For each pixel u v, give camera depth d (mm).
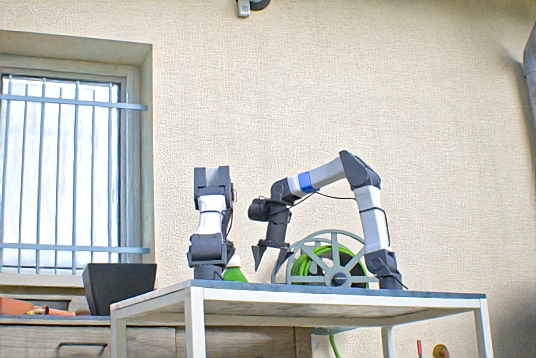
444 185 3148
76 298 2410
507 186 3264
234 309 1870
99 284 2075
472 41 3476
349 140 3060
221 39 3013
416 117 3213
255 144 2910
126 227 2716
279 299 1622
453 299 1909
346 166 2176
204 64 2950
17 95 2727
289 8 3176
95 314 2101
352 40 3233
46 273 2680
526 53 3462
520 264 3153
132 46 2913
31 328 1886
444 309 2059
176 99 2860
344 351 2754
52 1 2818
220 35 3018
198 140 2835
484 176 3237
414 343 2861
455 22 3478
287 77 3058
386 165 3081
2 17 2728
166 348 1987
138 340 1969
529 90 3433
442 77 3337
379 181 2196
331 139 3032
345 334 2778
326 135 3031
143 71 3017
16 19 2744
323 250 2643
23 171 2656
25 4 2776
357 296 1740
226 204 2013
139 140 2970
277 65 3061
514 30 3601
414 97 3245
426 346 2874
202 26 3003
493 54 3495
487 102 3382
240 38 3045
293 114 3011
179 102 2860
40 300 2148
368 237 2107
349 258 2694
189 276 2652
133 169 2924
